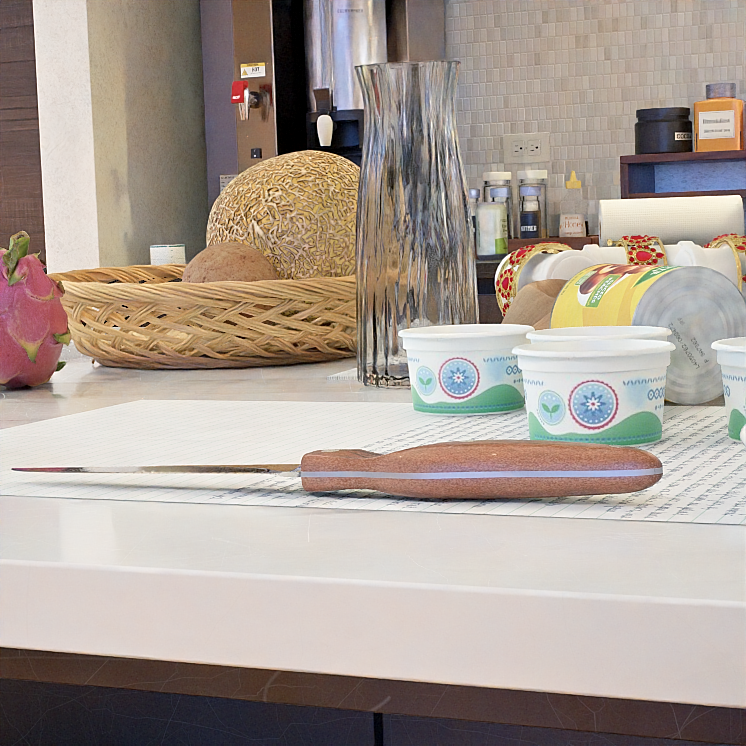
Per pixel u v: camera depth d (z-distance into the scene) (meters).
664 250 1.365
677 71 3.853
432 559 0.531
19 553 0.565
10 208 6.004
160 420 0.934
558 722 0.515
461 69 4.058
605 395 0.752
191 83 4.094
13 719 0.930
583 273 1.000
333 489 0.649
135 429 0.896
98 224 3.720
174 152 4.021
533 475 0.615
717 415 0.868
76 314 1.270
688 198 3.372
